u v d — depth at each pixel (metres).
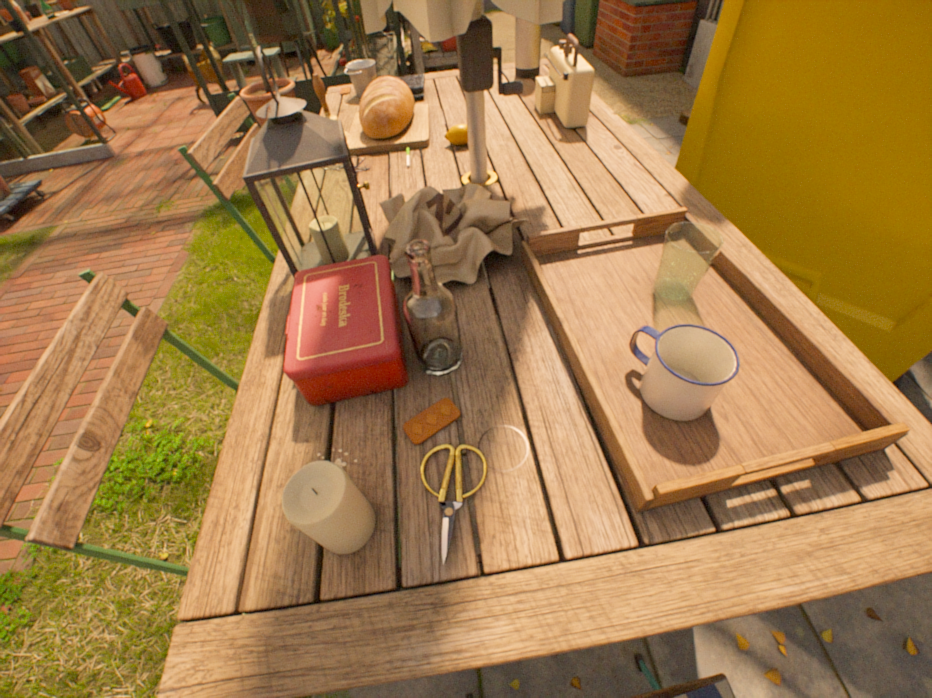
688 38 3.217
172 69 5.003
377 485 0.446
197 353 0.819
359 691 0.894
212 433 1.370
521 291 0.635
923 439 0.428
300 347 0.483
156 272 2.038
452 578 0.381
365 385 0.507
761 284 0.551
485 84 0.720
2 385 1.603
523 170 0.893
